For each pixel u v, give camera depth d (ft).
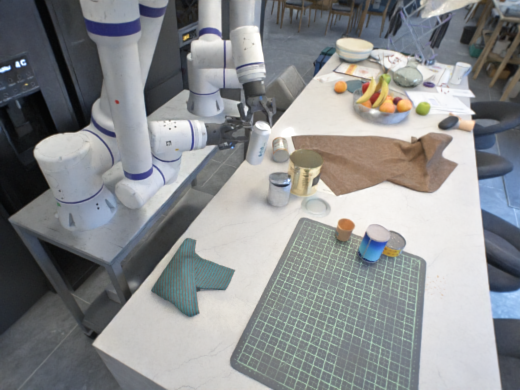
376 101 5.698
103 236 3.557
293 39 19.272
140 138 2.831
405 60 7.939
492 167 5.111
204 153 4.796
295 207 4.176
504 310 6.496
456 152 5.267
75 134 3.378
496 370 2.769
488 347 2.910
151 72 6.931
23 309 6.000
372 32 20.976
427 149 4.770
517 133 11.756
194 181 7.810
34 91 4.310
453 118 5.860
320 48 18.201
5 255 5.158
